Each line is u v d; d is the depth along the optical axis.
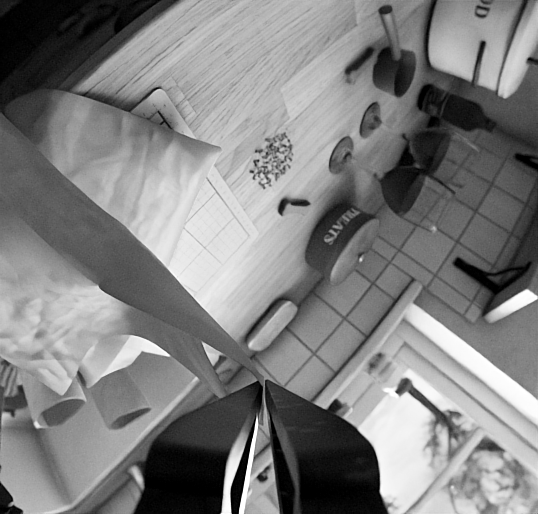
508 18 0.294
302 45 0.264
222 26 0.200
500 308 0.455
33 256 0.127
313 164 0.400
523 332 0.493
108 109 0.172
